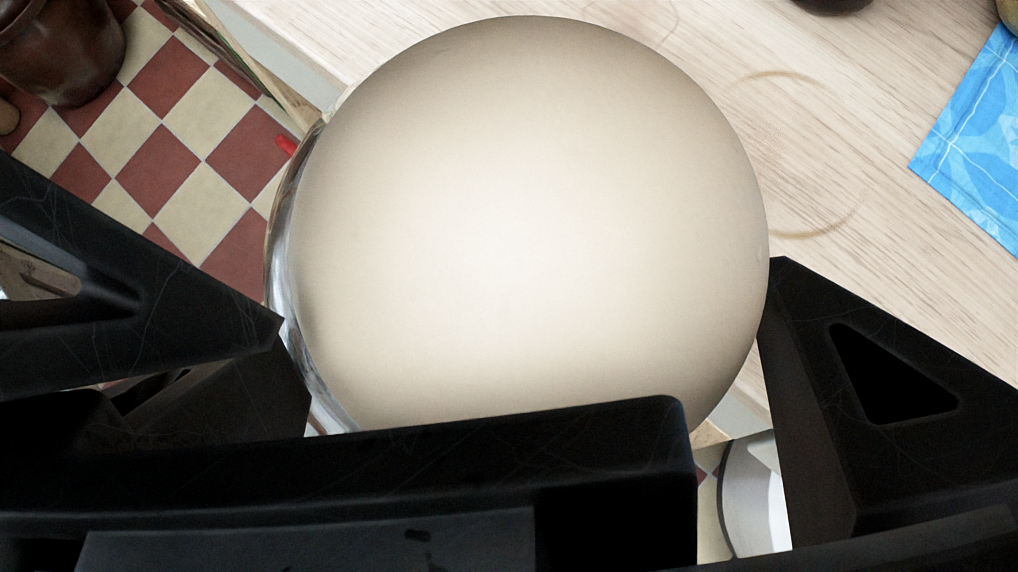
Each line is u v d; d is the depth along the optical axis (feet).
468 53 0.279
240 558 0.179
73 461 0.205
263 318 0.262
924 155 1.027
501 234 0.248
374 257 0.263
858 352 0.301
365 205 0.267
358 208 0.268
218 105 4.547
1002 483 0.223
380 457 0.187
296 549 0.179
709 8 1.138
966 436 0.241
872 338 0.291
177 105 4.598
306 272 0.293
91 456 0.205
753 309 0.296
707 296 0.267
